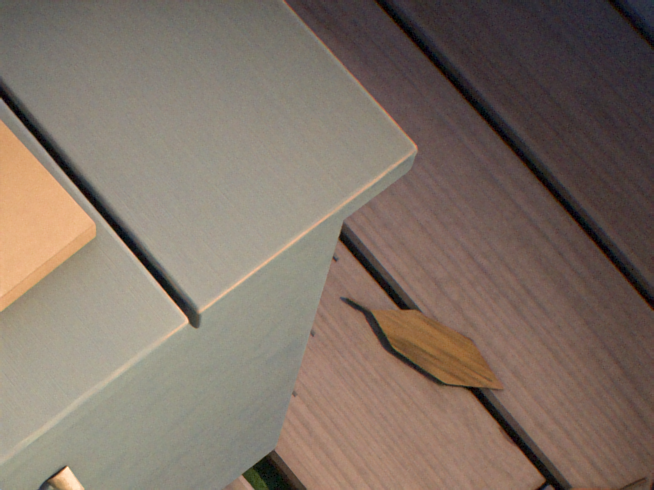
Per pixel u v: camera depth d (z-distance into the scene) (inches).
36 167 29.80
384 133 30.61
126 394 33.70
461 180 53.42
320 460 51.52
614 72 54.30
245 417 43.32
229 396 40.07
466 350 52.09
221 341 35.30
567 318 52.50
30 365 29.62
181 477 44.12
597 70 54.31
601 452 51.61
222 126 30.60
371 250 52.88
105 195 30.30
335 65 30.89
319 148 30.53
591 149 53.71
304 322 38.97
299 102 30.72
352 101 30.74
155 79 30.78
